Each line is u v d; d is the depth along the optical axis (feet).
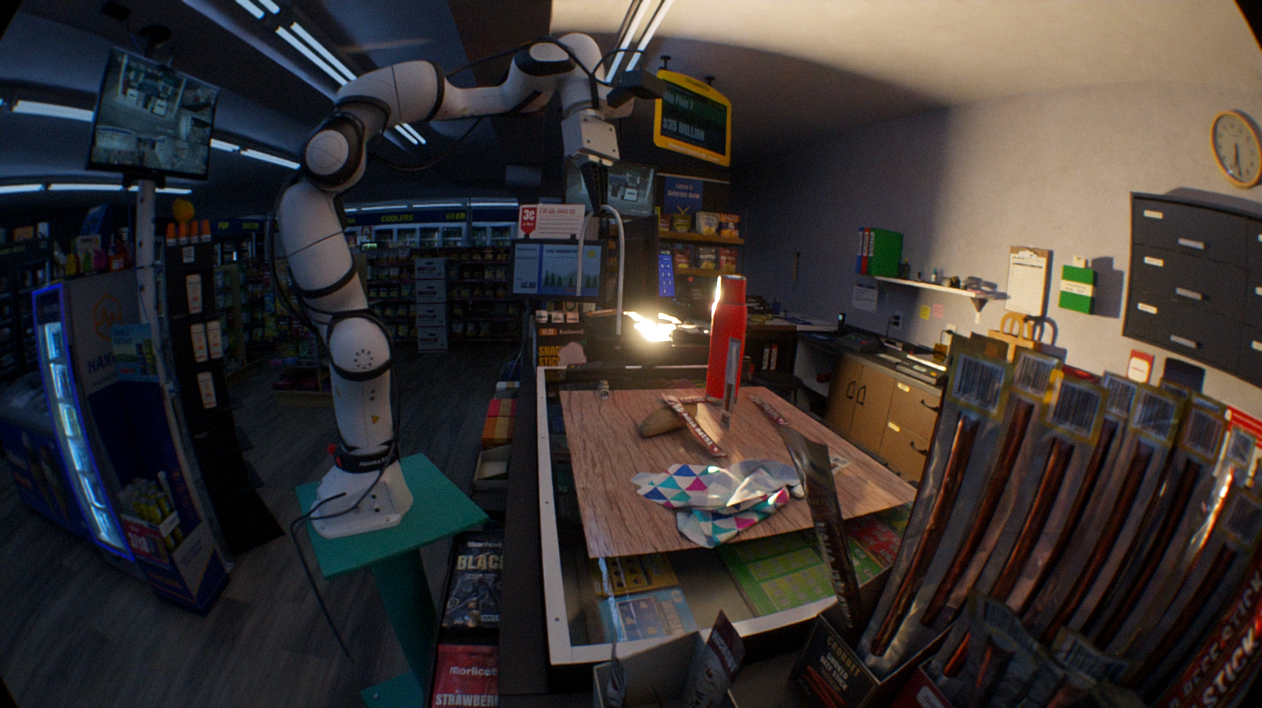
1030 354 0.768
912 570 0.782
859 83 5.959
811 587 1.624
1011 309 5.028
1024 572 0.589
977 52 3.588
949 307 6.478
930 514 0.767
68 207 5.368
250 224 23.266
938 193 6.433
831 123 8.449
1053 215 4.060
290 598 4.094
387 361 2.030
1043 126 3.824
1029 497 0.608
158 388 3.080
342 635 3.825
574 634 1.434
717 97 7.013
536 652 1.300
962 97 5.112
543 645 1.337
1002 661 0.330
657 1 4.229
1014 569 0.603
